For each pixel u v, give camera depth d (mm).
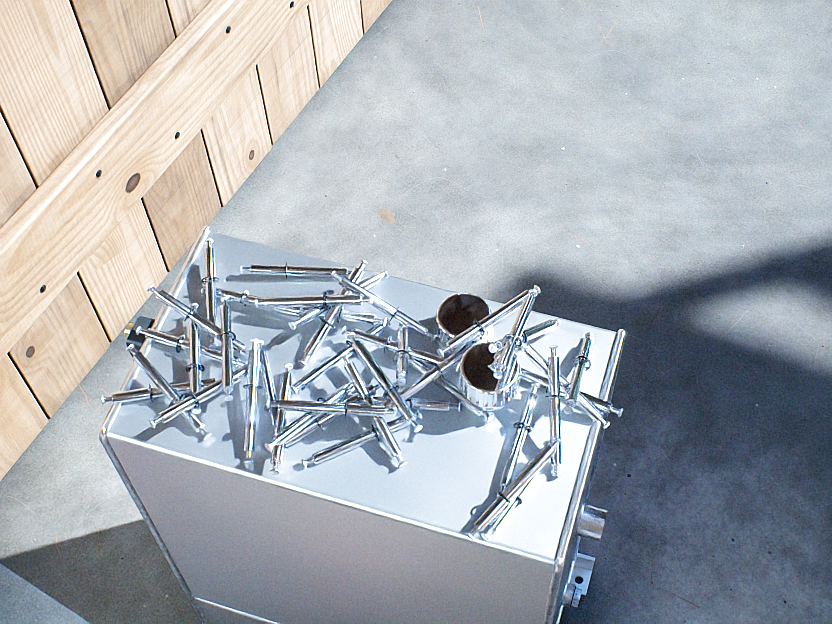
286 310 909
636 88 1686
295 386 879
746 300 1495
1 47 1081
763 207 1571
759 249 1535
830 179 1592
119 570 1329
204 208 1533
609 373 883
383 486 844
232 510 919
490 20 1764
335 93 1696
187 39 1315
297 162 1631
